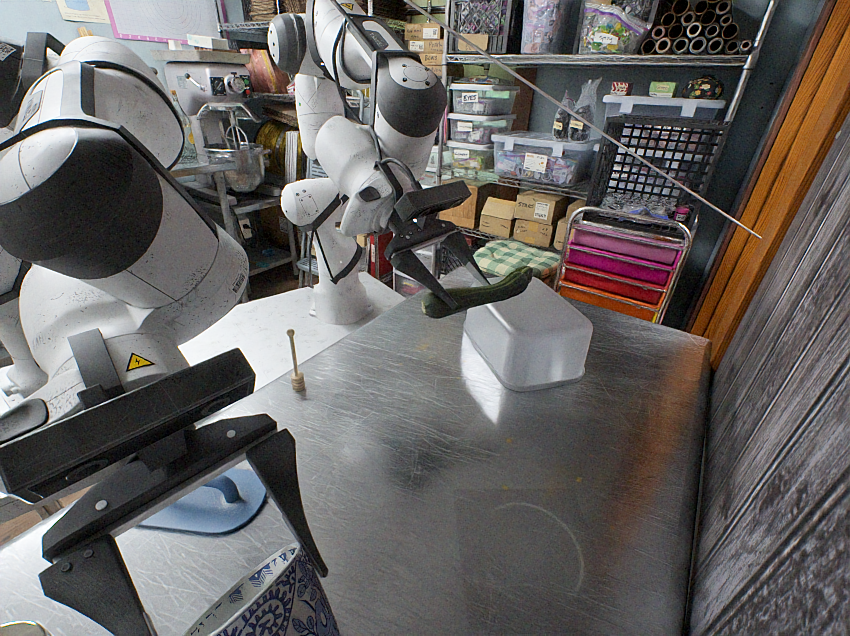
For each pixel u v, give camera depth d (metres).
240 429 0.296
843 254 0.365
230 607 0.262
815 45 1.080
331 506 0.463
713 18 1.467
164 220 0.280
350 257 1.065
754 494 0.353
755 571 0.300
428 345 0.753
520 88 2.169
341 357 0.711
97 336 0.283
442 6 2.241
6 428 0.247
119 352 0.287
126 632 0.214
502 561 0.416
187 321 0.347
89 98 0.310
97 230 0.243
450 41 1.833
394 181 0.555
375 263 2.582
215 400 0.251
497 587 0.394
